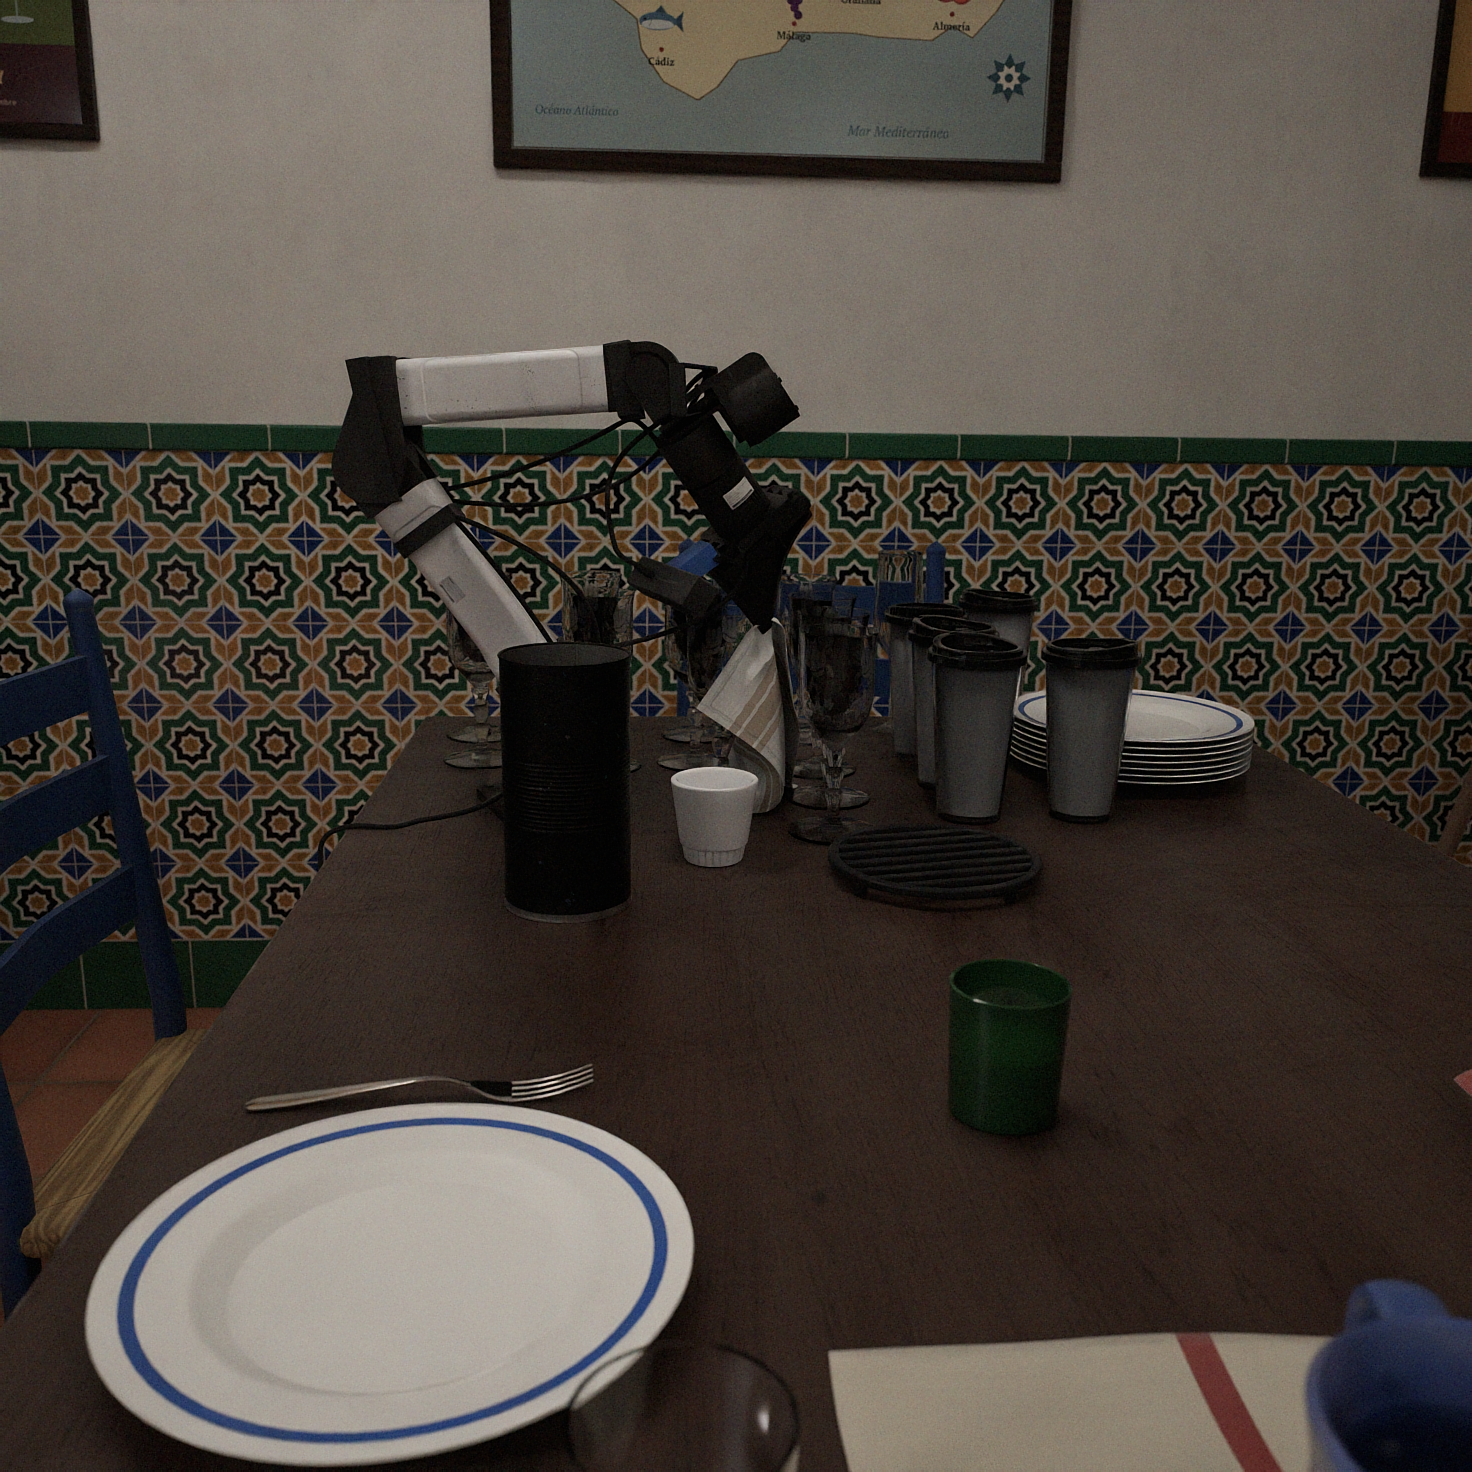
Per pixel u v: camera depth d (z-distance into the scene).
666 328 2.408
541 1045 0.862
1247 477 2.527
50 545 2.416
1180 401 2.496
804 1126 0.772
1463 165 2.415
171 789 2.531
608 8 2.276
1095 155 2.388
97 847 2.548
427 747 1.575
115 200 2.303
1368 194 2.433
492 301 2.379
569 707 1.022
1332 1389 0.378
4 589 2.429
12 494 2.392
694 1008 0.918
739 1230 0.675
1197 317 2.463
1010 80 2.342
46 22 2.227
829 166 2.347
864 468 2.477
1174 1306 0.623
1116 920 1.084
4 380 2.358
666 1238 0.637
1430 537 2.575
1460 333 2.501
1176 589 2.567
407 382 1.193
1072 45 2.344
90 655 1.427
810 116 2.335
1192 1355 0.590
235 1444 0.508
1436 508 2.563
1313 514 2.551
